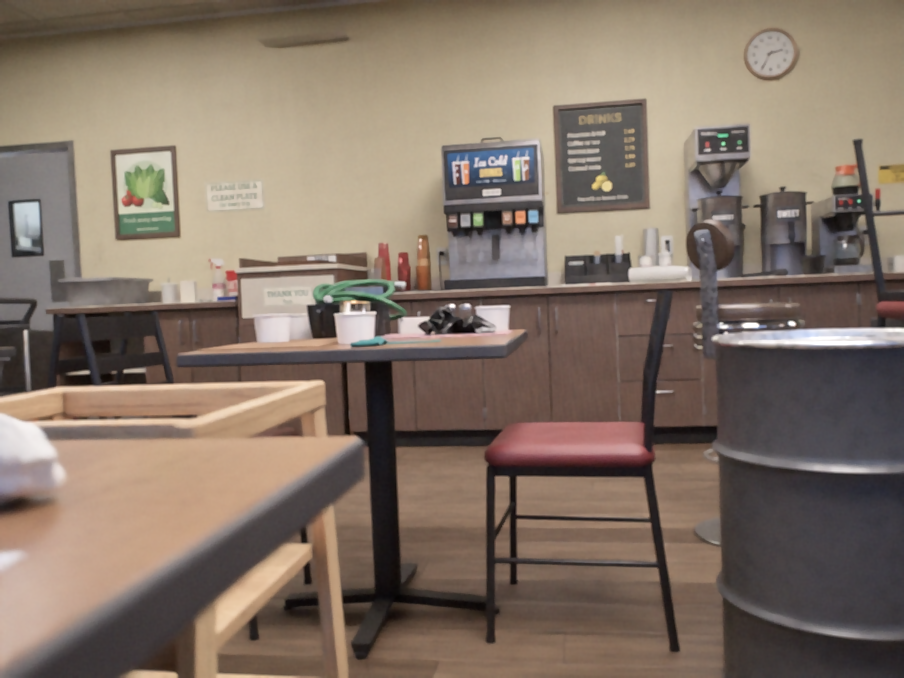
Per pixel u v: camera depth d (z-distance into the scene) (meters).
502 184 4.587
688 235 2.613
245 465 0.475
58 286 5.704
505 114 5.124
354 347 1.791
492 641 1.933
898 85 4.759
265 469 0.460
